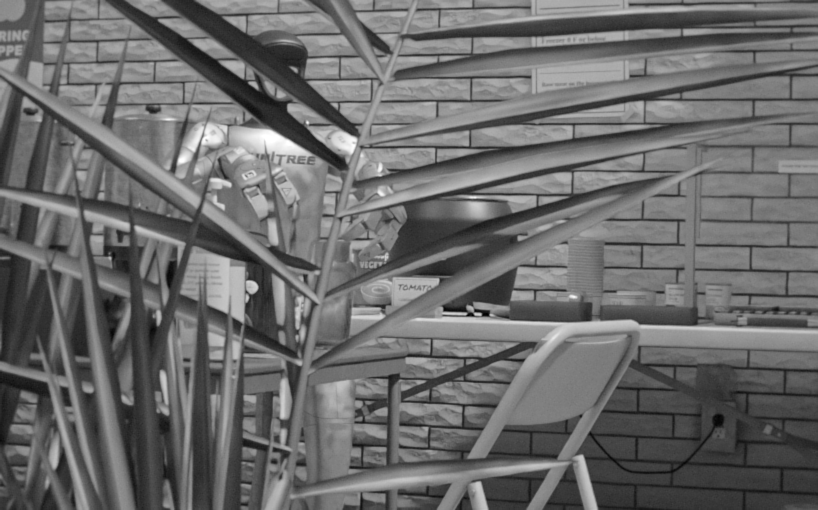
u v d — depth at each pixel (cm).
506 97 498.7
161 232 80.2
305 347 84.4
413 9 91.6
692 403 480.3
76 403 70.9
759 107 475.5
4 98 88.4
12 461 548.5
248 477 522.4
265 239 289.4
